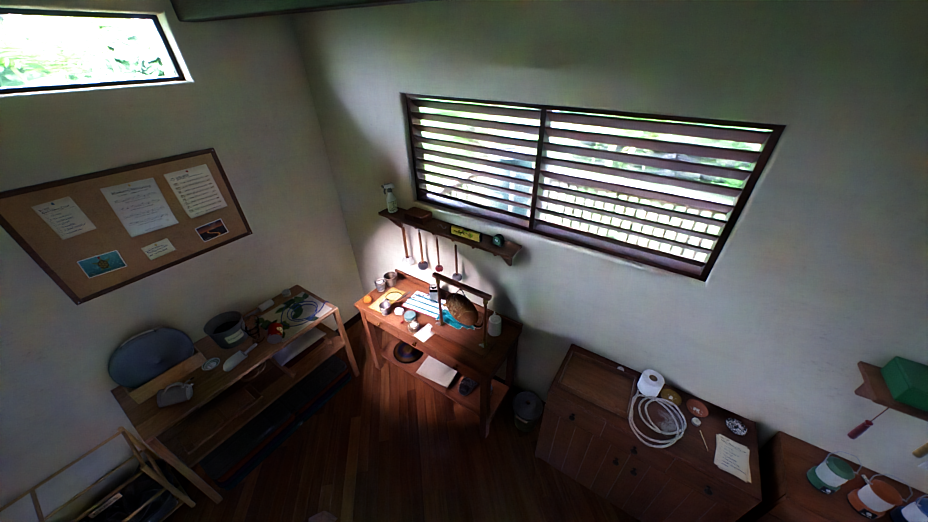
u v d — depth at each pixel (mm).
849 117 997
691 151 1325
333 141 2465
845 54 943
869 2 879
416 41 1680
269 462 2299
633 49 1206
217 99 1896
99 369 1820
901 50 888
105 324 1784
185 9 1582
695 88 1163
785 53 1006
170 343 1853
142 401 1804
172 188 1837
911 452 1298
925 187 980
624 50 1223
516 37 1408
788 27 978
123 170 1650
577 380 1860
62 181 1496
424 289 2650
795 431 1566
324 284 2956
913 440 1314
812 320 1307
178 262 1963
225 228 2122
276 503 2093
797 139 1082
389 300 2536
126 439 1916
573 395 1788
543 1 1290
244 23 1894
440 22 1562
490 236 2033
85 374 1777
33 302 1545
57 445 1770
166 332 1841
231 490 2156
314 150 2488
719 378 1652
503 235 1985
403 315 2398
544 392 2519
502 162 1803
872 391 1173
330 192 2717
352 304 3333
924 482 1365
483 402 2168
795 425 1552
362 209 2688
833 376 1362
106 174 1605
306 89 2301
